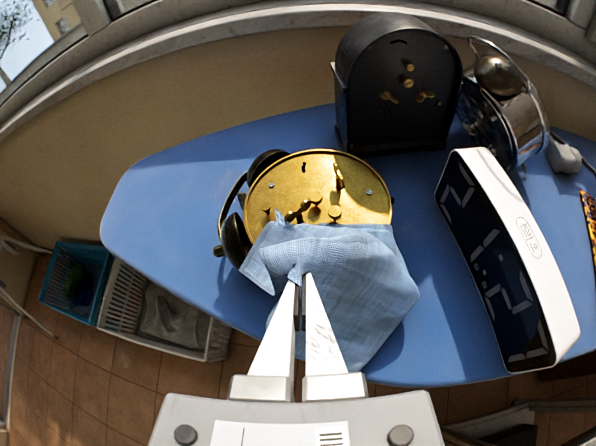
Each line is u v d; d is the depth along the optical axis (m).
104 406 0.924
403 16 0.172
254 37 0.317
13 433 0.739
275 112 0.439
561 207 0.222
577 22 0.169
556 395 0.672
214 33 0.280
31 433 0.770
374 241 0.165
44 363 1.035
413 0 0.267
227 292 0.232
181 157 0.325
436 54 0.184
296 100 0.414
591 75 0.183
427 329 0.195
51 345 1.096
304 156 0.229
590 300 0.164
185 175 0.308
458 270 0.213
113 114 0.441
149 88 0.393
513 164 0.207
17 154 0.530
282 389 0.076
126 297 1.068
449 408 0.804
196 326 1.064
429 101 0.230
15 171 0.613
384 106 0.242
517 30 0.228
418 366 0.182
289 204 0.208
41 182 0.674
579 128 0.301
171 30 0.301
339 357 0.090
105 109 0.427
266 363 0.089
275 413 0.058
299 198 0.209
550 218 0.219
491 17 0.246
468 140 0.283
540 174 0.247
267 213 0.206
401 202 0.253
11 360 1.033
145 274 0.252
